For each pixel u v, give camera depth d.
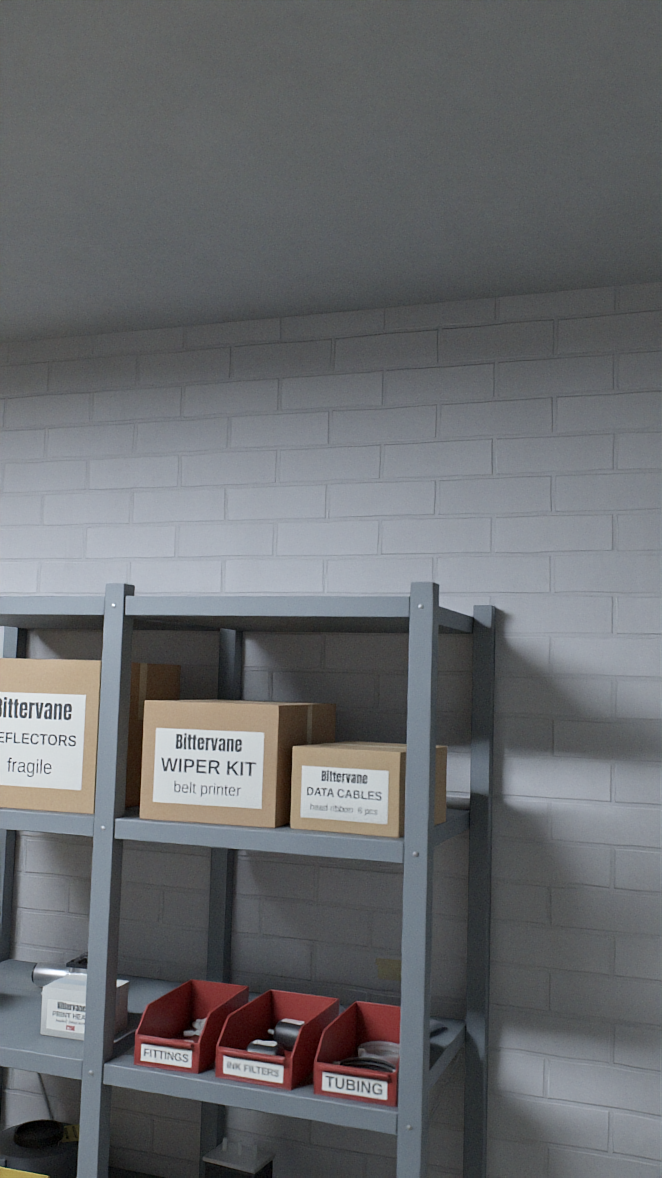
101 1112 1.596
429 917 1.470
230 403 2.133
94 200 1.619
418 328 2.015
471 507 1.950
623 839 1.810
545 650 1.882
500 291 1.941
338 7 1.141
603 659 1.848
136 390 2.208
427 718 1.480
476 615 1.889
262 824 1.583
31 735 1.723
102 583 2.193
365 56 1.228
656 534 1.838
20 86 1.312
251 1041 1.667
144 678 1.829
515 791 1.877
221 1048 1.553
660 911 1.780
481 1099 1.811
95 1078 1.598
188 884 2.068
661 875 1.785
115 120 1.385
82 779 1.687
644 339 1.874
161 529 2.159
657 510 1.841
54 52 1.238
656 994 1.771
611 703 1.837
